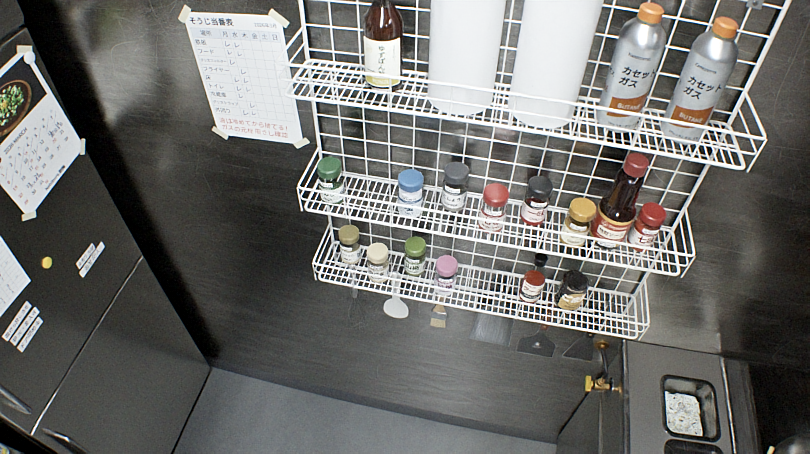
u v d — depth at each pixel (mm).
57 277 1175
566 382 1611
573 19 656
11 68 940
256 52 958
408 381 1848
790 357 1273
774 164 872
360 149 1085
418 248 1168
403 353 1697
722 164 745
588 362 1495
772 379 1279
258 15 898
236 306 1730
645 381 1284
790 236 980
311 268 1452
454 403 1904
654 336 1333
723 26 643
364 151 1086
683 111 737
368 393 2011
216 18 919
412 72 895
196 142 1180
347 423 2062
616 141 926
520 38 732
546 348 1383
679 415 1243
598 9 661
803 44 705
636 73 707
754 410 1228
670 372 1300
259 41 939
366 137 1057
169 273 1677
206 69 1013
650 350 1346
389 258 1270
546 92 744
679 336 1309
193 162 1235
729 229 1009
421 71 915
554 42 684
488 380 1709
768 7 683
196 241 1491
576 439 1635
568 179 1017
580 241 966
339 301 1547
